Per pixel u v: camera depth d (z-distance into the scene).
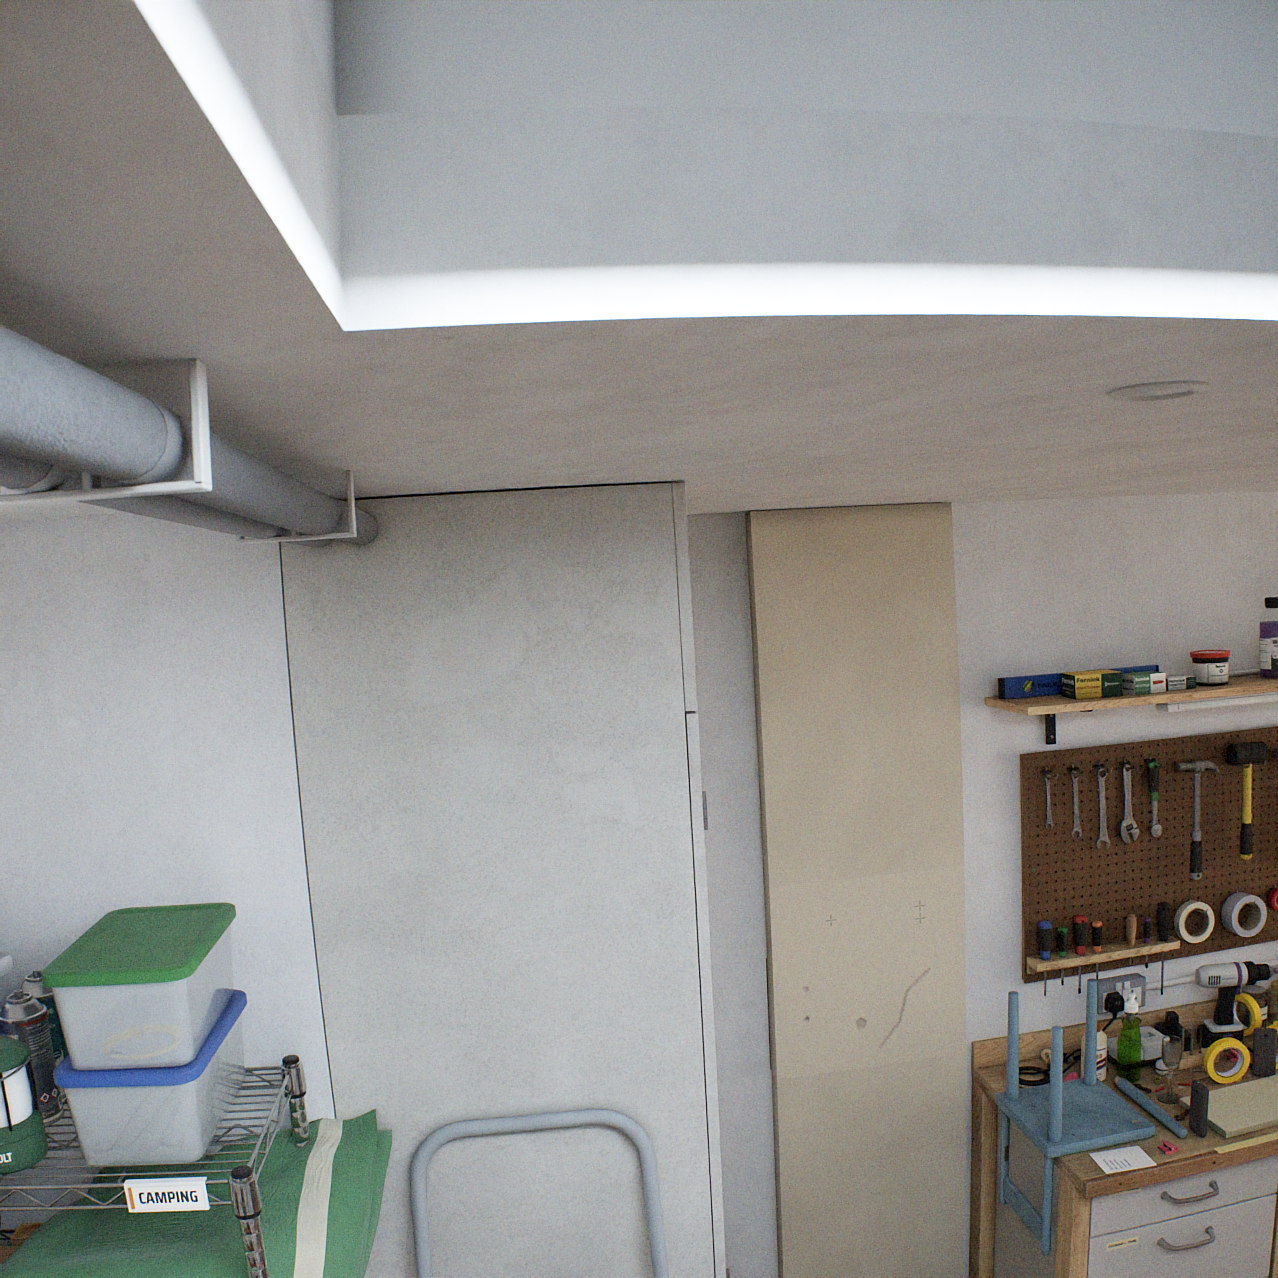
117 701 1.529
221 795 1.554
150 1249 1.286
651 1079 1.655
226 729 1.550
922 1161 2.670
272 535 1.192
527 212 0.572
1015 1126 2.570
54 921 1.530
